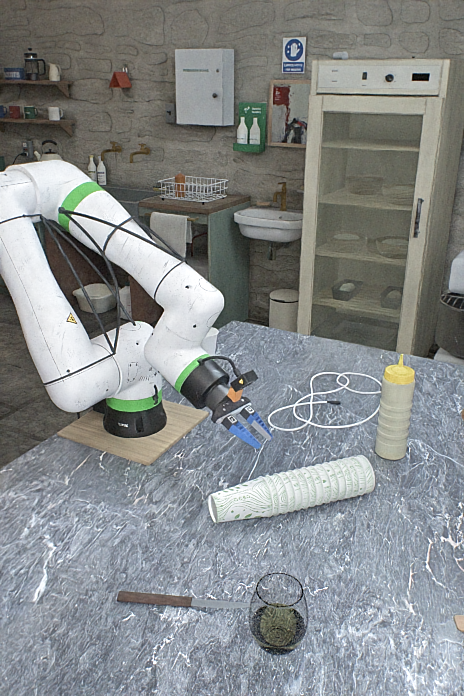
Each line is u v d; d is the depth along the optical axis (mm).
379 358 1982
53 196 1374
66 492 1334
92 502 1304
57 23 4740
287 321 4314
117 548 1177
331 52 3875
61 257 4814
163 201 4223
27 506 1290
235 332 2175
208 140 4463
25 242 1296
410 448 1502
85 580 1102
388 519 1260
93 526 1234
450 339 3352
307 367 1917
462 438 1545
